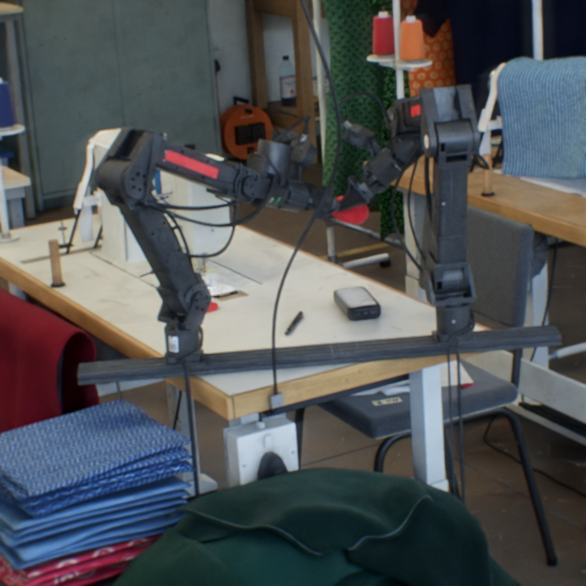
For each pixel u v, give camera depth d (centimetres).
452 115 282.9
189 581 253.0
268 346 304.3
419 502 266.6
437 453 315.7
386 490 269.9
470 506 409.4
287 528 255.9
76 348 311.7
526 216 383.6
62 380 313.5
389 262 610.7
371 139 312.8
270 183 297.2
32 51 708.1
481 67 468.0
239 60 810.1
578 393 390.2
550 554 375.4
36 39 707.8
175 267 285.5
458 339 289.7
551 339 294.0
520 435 365.4
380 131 542.5
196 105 751.9
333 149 541.3
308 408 479.7
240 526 259.0
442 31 485.0
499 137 460.8
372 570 257.4
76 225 373.9
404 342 295.7
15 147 736.6
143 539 283.1
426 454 314.6
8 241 386.7
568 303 556.5
